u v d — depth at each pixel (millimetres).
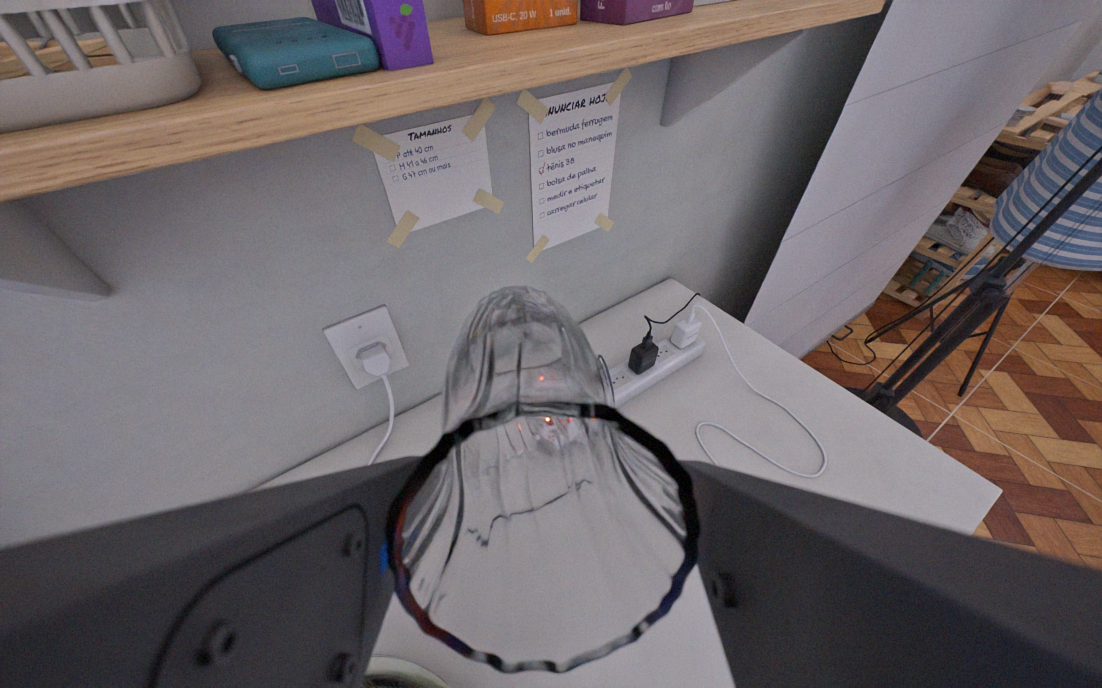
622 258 759
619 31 294
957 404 1499
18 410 370
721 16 328
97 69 170
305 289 454
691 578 472
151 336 395
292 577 54
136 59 258
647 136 610
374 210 445
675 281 872
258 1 304
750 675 65
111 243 338
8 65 183
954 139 1061
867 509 57
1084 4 1012
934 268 1962
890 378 847
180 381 436
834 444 587
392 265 497
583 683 409
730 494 72
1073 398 1501
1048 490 1265
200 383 450
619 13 309
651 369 655
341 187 413
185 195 347
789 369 689
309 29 244
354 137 390
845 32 735
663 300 829
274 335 465
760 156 819
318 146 380
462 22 353
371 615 77
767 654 59
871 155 812
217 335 430
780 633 56
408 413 651
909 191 1105
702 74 522
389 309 533
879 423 609
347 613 68
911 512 516
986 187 1538
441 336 615
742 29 329
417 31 223
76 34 248
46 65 191
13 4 148
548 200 572
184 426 469
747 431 607
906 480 546
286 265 427
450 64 235
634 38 279
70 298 314
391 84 213
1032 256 823
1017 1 774
